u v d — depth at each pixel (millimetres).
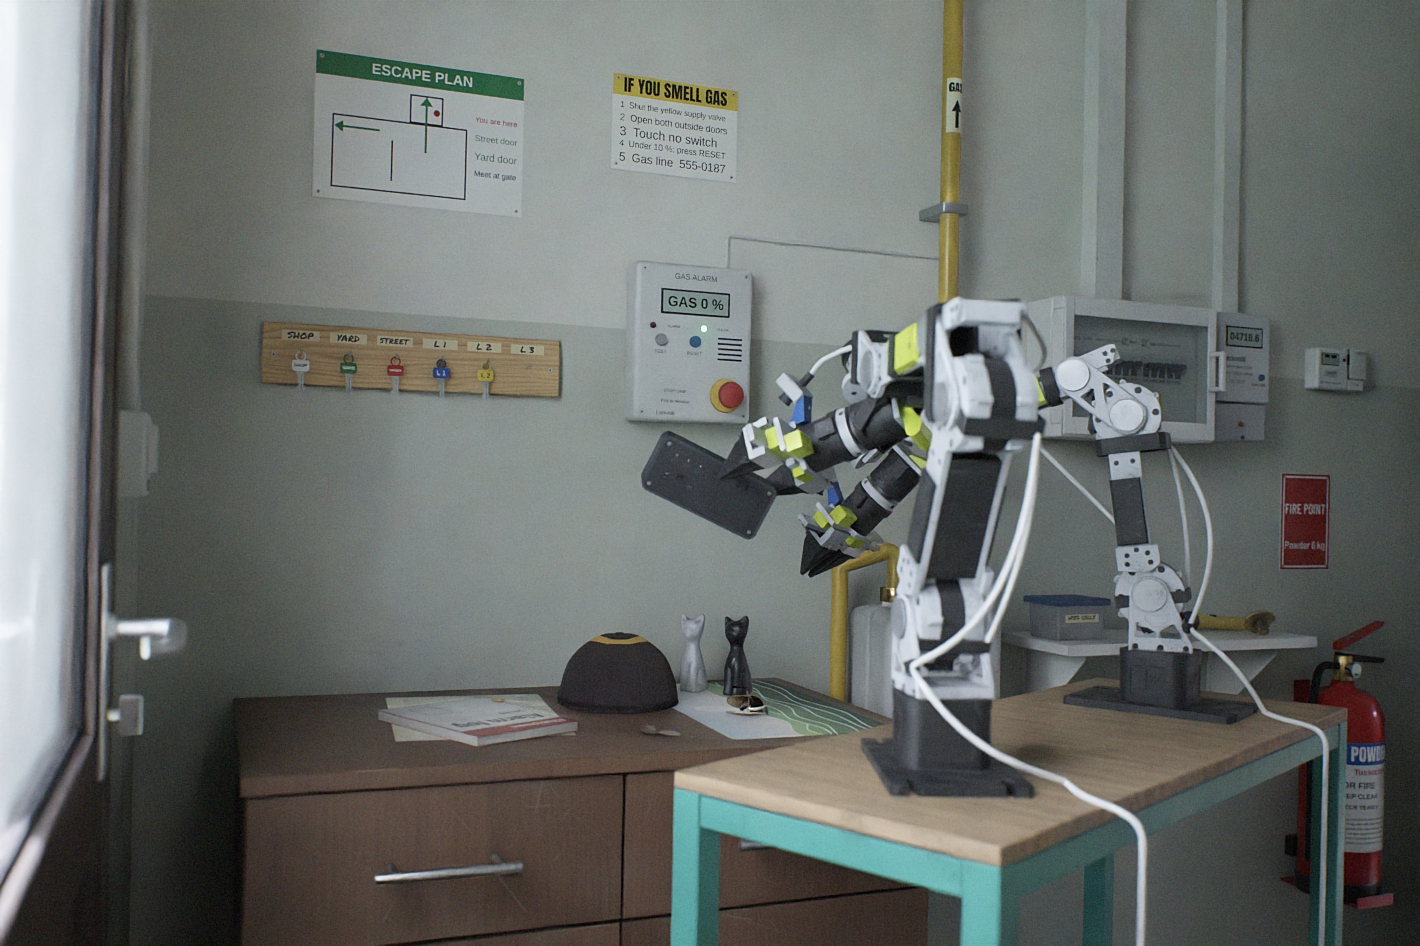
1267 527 2395
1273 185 2400
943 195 2048
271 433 1720
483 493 1830
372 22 1770
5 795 688
